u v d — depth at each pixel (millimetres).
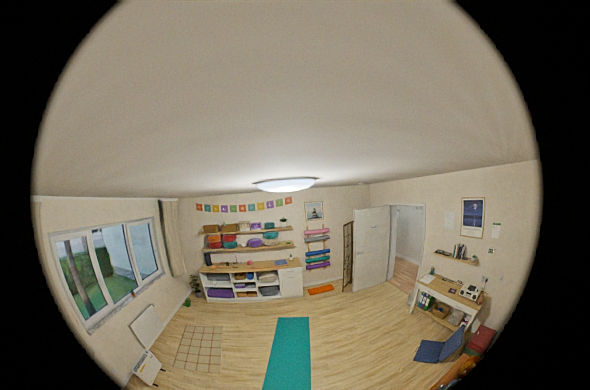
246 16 68
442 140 348
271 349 1617
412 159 698
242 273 3242
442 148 437
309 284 3646
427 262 1943
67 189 269
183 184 1028
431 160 704
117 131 165
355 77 159
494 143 207
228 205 3476
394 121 280
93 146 154
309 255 3533
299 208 3679
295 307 2781
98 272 768
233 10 58
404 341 1147
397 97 188
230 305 2835
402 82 147
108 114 111
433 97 155
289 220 3641
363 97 206
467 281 951
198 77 135
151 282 1867
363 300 2610
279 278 3088
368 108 239
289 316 2490
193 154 420
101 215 1055
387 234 3083
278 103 228
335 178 1631
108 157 241
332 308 2581
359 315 2175
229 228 3202
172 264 2524
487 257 696
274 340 1830
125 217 1575
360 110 250
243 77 155
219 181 1104
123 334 616
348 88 186
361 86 177
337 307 2583
